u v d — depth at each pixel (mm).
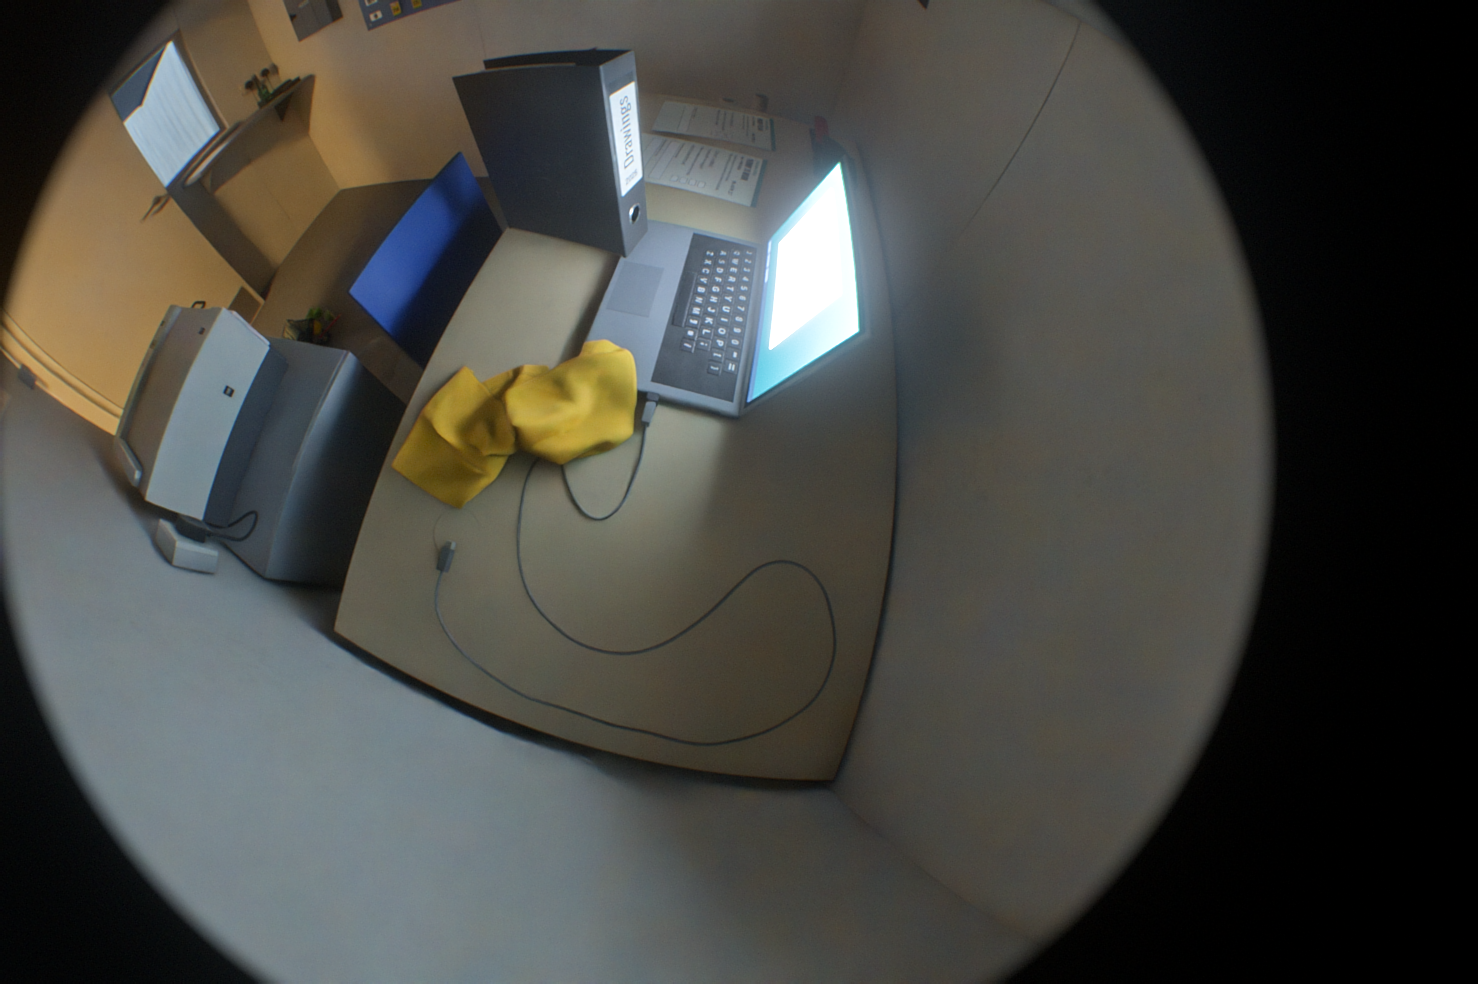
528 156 459
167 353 398
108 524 193
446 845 163
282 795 121
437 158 1673
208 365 393
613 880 174
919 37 350
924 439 448
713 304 555
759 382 469
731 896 162
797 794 355
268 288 1625
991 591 259
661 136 744
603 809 281
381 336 1445
